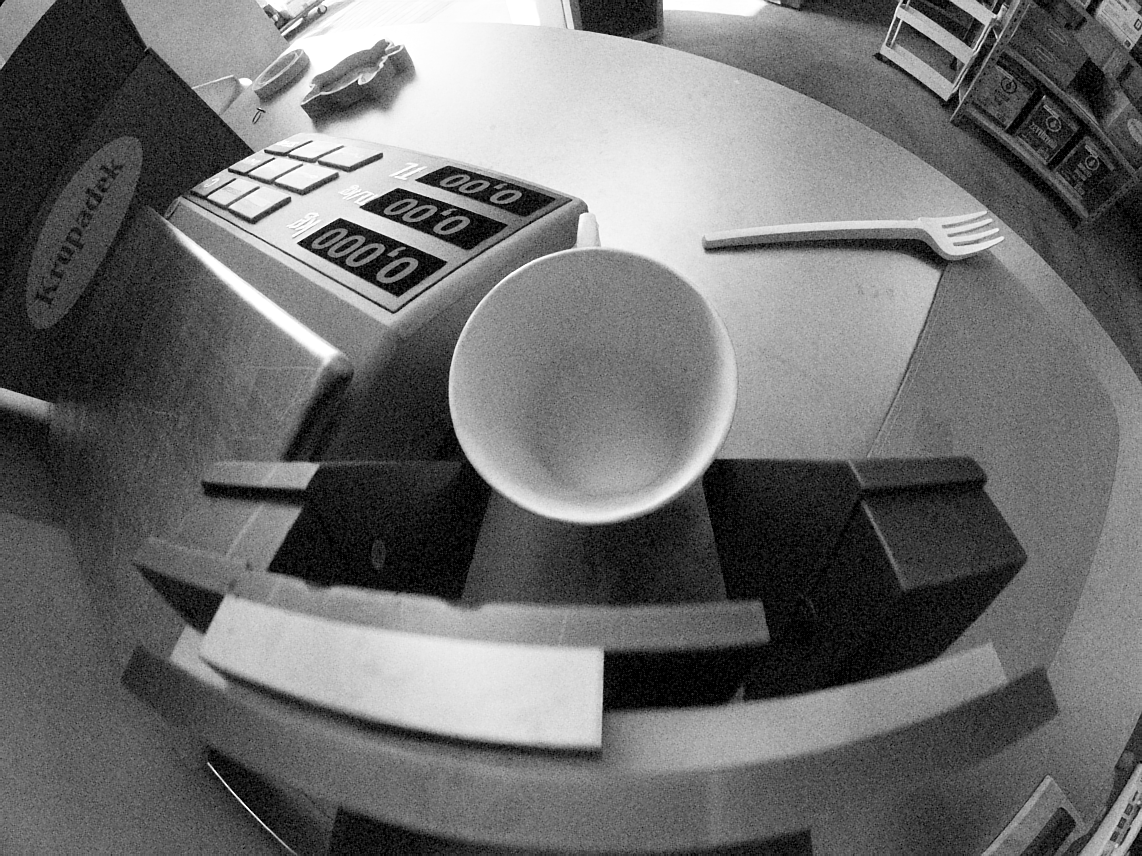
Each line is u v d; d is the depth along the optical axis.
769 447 0.198
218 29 0.657
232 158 0.272
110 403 0.131
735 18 1.321
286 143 0.227
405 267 0.150
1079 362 0.166
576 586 0.199
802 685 0.057
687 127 0.236
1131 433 0.149
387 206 0.176
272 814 0.158
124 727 0.126
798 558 0.064
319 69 0.327
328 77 0.296
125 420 0.126
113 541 0.117
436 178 0.197
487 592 0.204
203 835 0.108
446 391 0.180
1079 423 0.161
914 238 0.194
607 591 0.197
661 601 0.192
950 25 1.188
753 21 1.307
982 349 0.182
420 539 0.088
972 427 0.177
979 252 0.182
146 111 0.155
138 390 0.126
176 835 0.092
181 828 0.100
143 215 0.161
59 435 0.145
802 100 0.231
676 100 0.241
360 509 0.065
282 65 0.343
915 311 0.197
